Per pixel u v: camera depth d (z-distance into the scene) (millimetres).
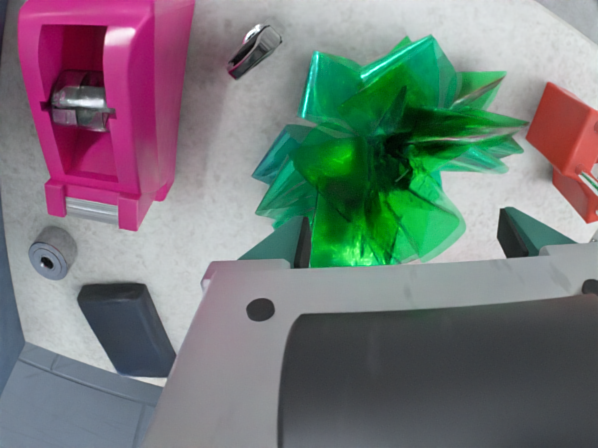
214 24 184
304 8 180
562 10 688
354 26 185
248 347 81
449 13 179
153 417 67
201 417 67
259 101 207
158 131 172
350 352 56
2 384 267
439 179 216
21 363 675
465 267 94
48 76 136
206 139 218
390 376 52
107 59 127
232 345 82
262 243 140
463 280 90
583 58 186
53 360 717
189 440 62
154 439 62
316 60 181
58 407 643
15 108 200
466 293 86
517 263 92
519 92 201
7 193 232
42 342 316
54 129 154
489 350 52
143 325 273
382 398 50
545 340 51
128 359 295
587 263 87
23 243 255
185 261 263
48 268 242
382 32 187
